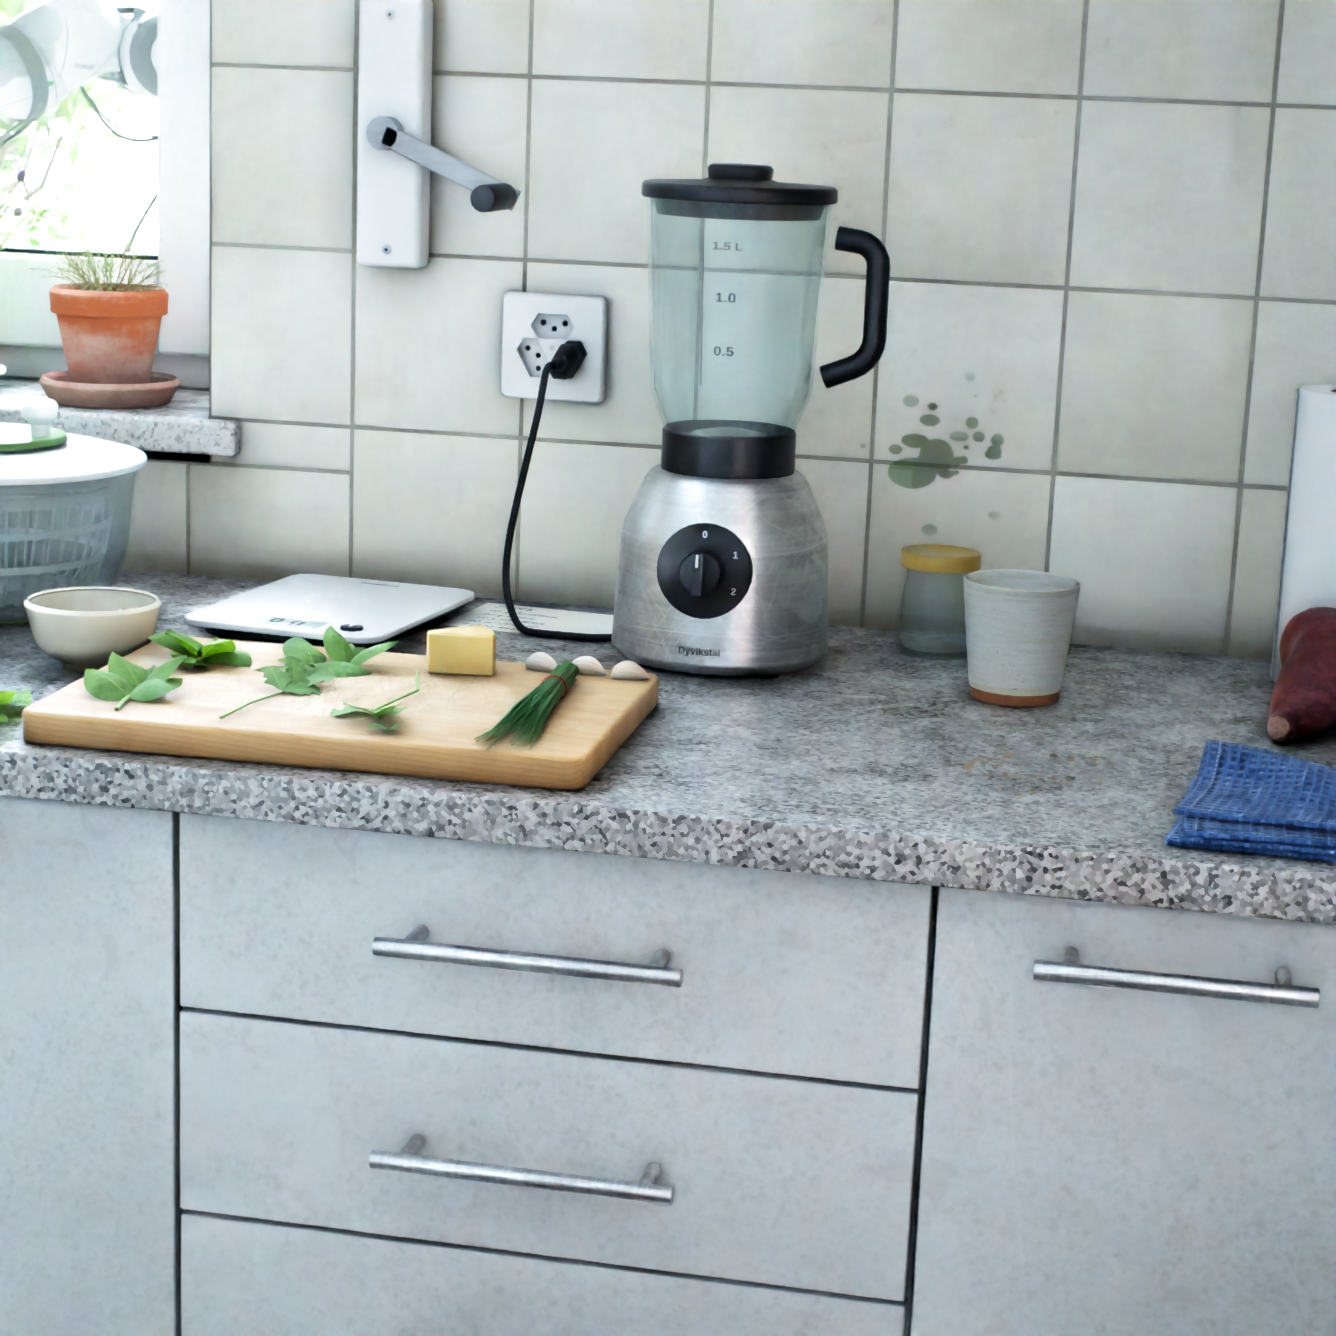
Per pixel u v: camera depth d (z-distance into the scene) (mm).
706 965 1656
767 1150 1673
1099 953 1601
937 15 2069
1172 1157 1618
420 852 1680
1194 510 2108
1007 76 2068
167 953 1733
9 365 2499
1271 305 2063
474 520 2236
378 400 2232
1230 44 2028
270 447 2261
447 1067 1708
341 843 1690
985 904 1609
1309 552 1977
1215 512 2105
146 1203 1776
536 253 2177
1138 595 2132
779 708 1884
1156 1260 1634
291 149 2202
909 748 1783
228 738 1676
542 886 1667
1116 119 2058
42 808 1730
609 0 2120
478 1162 1717
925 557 2050
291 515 2270
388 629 2015
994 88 2072
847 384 2146
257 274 2231
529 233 2174
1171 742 1828
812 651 1990
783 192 1895
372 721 1708
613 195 2153
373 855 1687
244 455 2267
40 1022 1763
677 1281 1706
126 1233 1784
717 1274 1699
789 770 1712
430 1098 1715
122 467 2070
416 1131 1722
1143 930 1592
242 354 2248
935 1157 1651
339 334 2227
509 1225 1722
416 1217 1735
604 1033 1680
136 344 2309
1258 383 2077
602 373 2168
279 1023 1727
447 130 2170
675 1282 1706
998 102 2074
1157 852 1556
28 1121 1781
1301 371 2068
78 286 2357
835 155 2109
